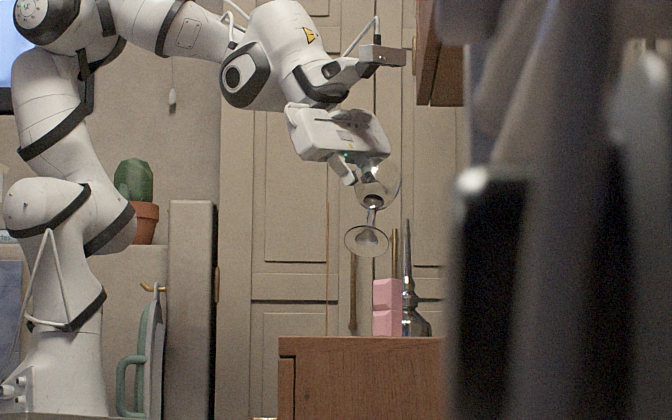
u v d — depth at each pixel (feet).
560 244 0.658
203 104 12.993
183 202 11.481
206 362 11.318
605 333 0.845
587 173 0.668
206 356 11.323
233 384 11.276
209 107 12.989
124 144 12.949
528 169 0.922
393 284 8.092
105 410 9.992
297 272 11.410
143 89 13.013
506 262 0.869
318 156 9.163
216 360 11.301
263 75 9.485
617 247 0.847
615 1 0.695
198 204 11.476
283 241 11.427
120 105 12.995
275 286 11.373
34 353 9.966
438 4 2.023
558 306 0.651
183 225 11.455
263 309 11.373
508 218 0.877
